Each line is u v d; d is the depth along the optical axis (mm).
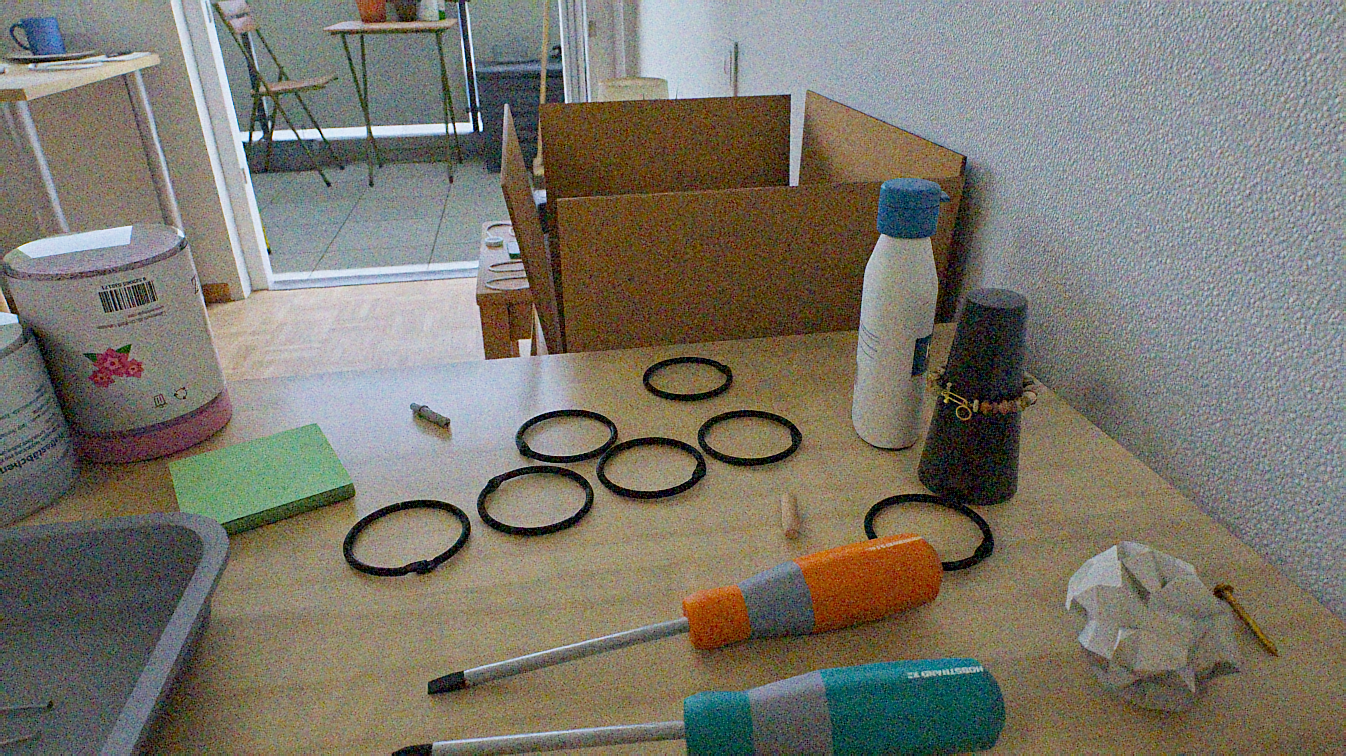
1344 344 380
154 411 457
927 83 749
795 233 640
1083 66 540
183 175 2556
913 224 420
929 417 497
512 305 1358
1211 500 465
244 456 451
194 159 2542
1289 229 402
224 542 341
